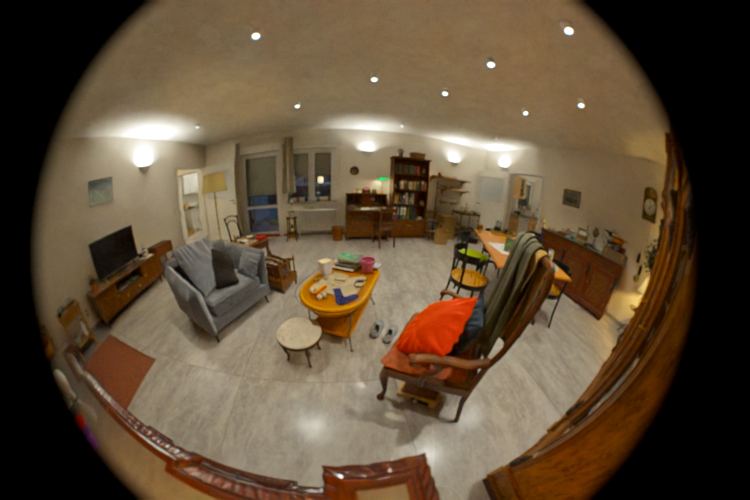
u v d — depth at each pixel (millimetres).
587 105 595
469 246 4368
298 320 1428
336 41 941
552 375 934
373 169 4390
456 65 1118
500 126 2364
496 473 342
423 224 4687
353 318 1725
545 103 1087
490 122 2343
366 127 3840
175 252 1285
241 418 782
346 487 138
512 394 929
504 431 669
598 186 1442
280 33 713
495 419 783
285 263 2247
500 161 3999
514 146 3184
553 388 811
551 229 2634
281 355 1393
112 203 1060
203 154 3443
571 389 700
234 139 3574
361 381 1230
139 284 1523
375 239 4590
